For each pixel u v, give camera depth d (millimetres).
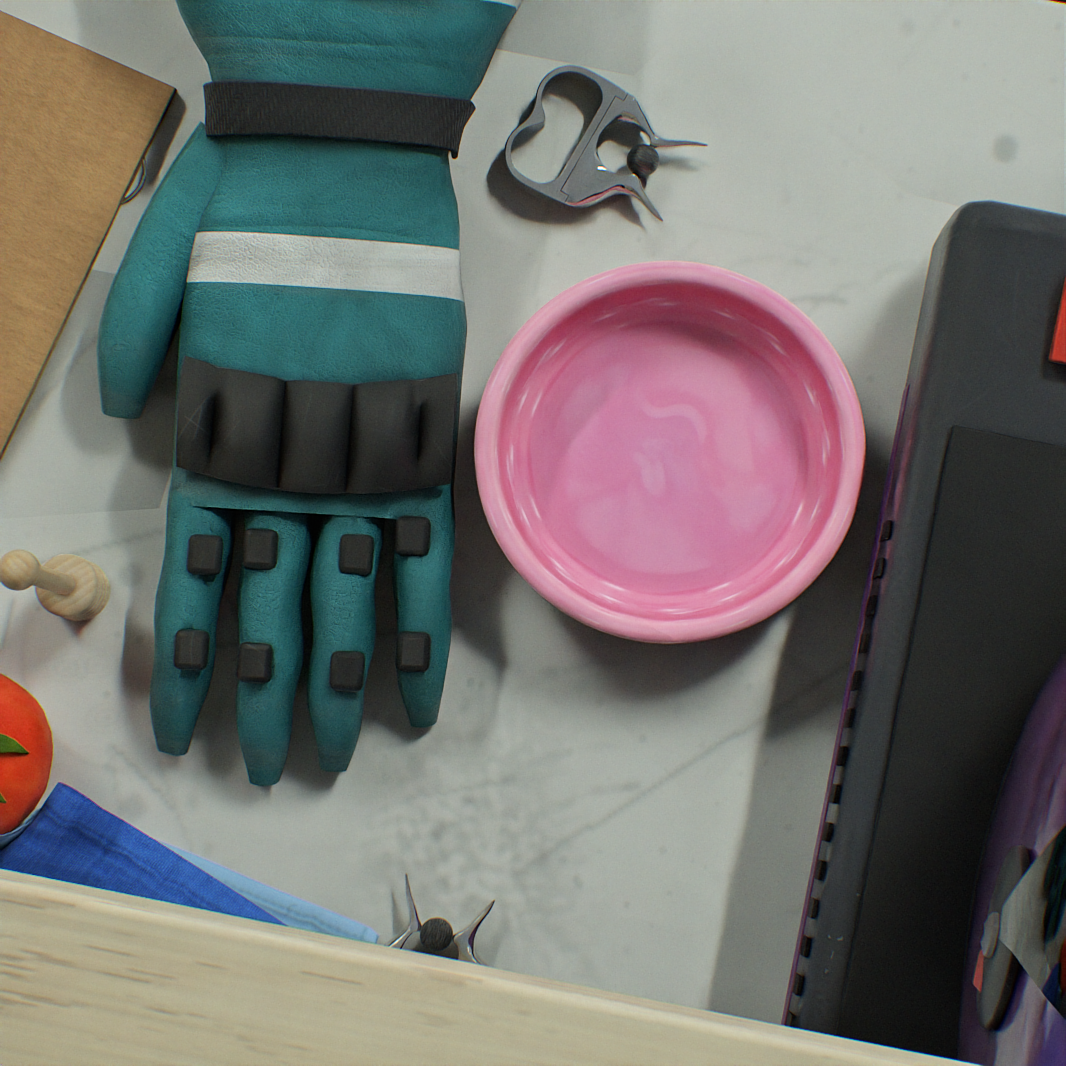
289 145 896
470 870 914
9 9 942
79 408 929
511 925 913
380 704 919
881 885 849
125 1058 396
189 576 896
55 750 918
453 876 914
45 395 929
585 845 915
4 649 921
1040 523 860
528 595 923
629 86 939
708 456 918
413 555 898
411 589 897
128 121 933
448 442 892
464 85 907
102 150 932
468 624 922
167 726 905
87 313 932
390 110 895
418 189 902
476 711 919
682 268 902
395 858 915
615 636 921
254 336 896
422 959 404
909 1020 845
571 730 919
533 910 913
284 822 916
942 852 850
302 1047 396
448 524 905
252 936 398
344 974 397
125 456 927
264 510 898
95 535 925
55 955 397
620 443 918
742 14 941
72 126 933
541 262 933
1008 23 941
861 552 924
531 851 915
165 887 907
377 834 915
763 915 913
